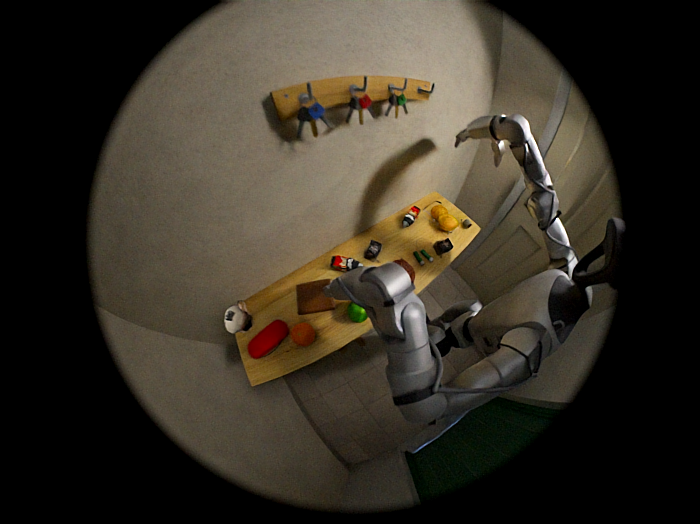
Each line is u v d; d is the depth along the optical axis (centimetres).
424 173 49.6
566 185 22.1
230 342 57.2
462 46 14.0
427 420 9.5
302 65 12.6
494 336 20.9
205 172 15.5
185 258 20.5
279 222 31.8
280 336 32.2
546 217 16.3
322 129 22.7
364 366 92.1
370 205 46.0
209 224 21.1
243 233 27.6
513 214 57.2
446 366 82.1
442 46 14.4
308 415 66.3
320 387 83.1
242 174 20.1
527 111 23.7
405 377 12.5
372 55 14.8
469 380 11.5
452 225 46.3
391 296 15.4
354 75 17.1
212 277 28.4
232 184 20.0
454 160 54.9
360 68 16.3
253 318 38.1
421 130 33.9
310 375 89.0
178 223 16.1
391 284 15.9
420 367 12.9
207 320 36.1
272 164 22.3
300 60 11.8
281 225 32.6
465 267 112.4
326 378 87.6
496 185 60.4
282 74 12.4
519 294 19.1
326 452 40.8
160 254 15.2
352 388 82.2
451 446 28.8
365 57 14.8
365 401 75.1
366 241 50.9
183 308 25.9
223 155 16.0
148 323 16.0
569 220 25.1
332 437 55.5
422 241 48.8
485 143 53.7
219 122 12.3
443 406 10.1
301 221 35.4
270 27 5.5
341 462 36.2
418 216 55.2
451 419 52.6
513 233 61.3
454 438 34.5
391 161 37.3
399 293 16.0
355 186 37.2
